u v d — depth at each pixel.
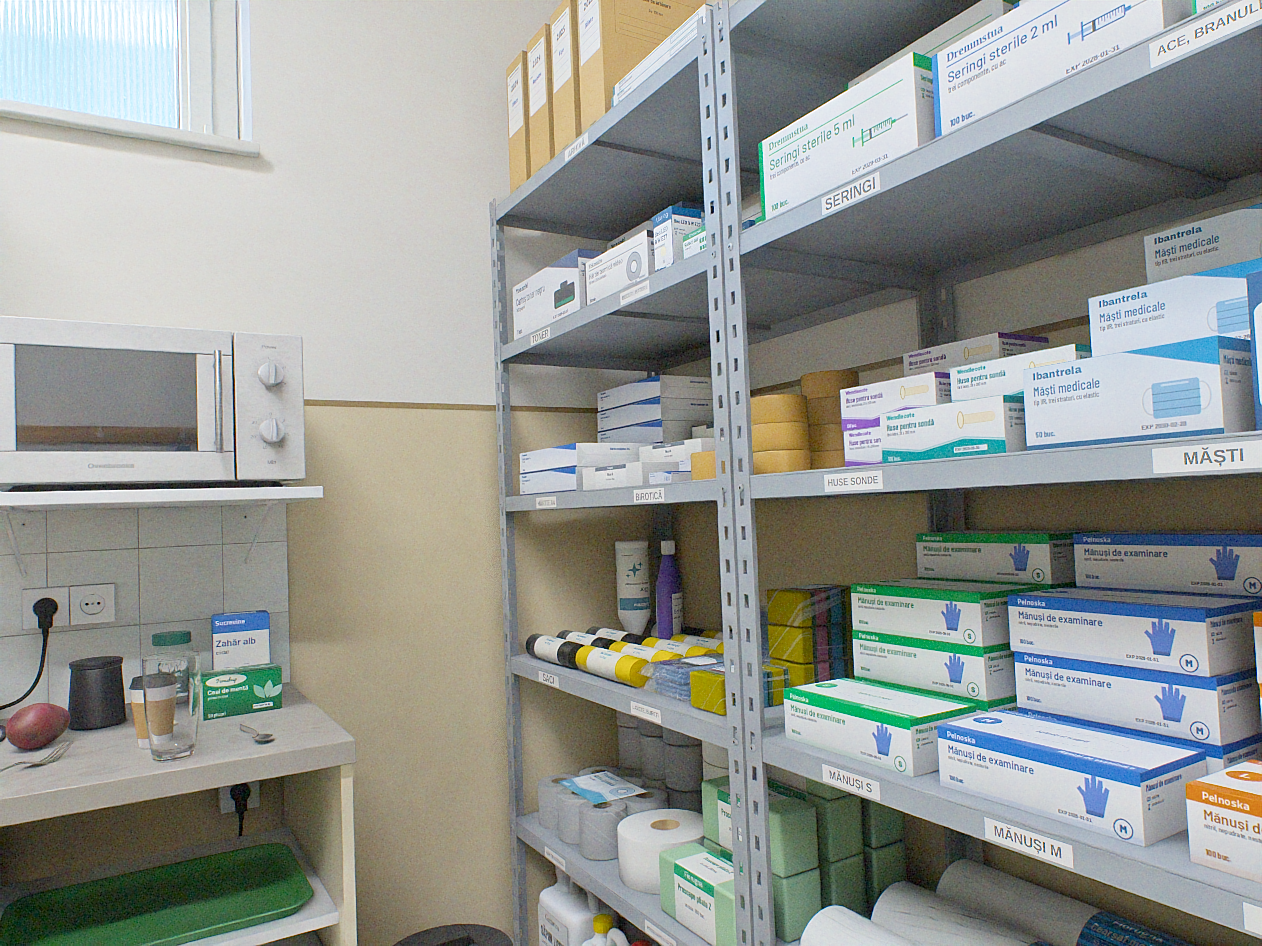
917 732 1.056
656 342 2.081
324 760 1.314
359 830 1.910
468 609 2.066
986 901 1.318
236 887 1.478
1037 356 1.056
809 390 1.571
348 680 1.915
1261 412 0.726
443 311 2.075
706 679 1.425
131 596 1.705
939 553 1.369
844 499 1.784
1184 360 0.779
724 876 1.436
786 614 1.513
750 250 1.261
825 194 1.127
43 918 1.389
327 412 1.924
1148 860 0.787
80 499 1.340
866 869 1.532
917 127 1.033
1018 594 1.099
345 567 1.925
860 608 1.317
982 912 1.314
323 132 1.953
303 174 1.925
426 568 2.019
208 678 1.517
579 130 1.794
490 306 2.138
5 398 1.306
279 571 1.847
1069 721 1.032
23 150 1.661
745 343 1.320
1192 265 1.009
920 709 1.097
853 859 1.495
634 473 1.607
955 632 1.167
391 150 2.031
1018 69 0.916
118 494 1.367
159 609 1.728
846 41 1.397
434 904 1.986
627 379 2.330
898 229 1.287
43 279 1.666
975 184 1.114
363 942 1.901
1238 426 0.766
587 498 1.705
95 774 1.203
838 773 1.120
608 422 2.128
